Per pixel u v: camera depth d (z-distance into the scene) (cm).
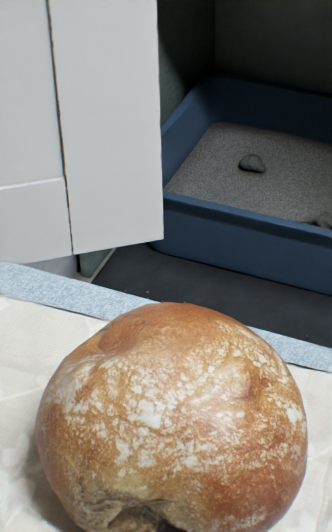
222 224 182.5
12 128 74.7
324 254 177.8
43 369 47.1
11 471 42.8
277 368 40.7
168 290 186.6
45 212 79.3
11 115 74.1
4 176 76.9
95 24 71.2
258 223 178.9
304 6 208.0
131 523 38.8
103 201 80.0
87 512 38.9
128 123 76.4
